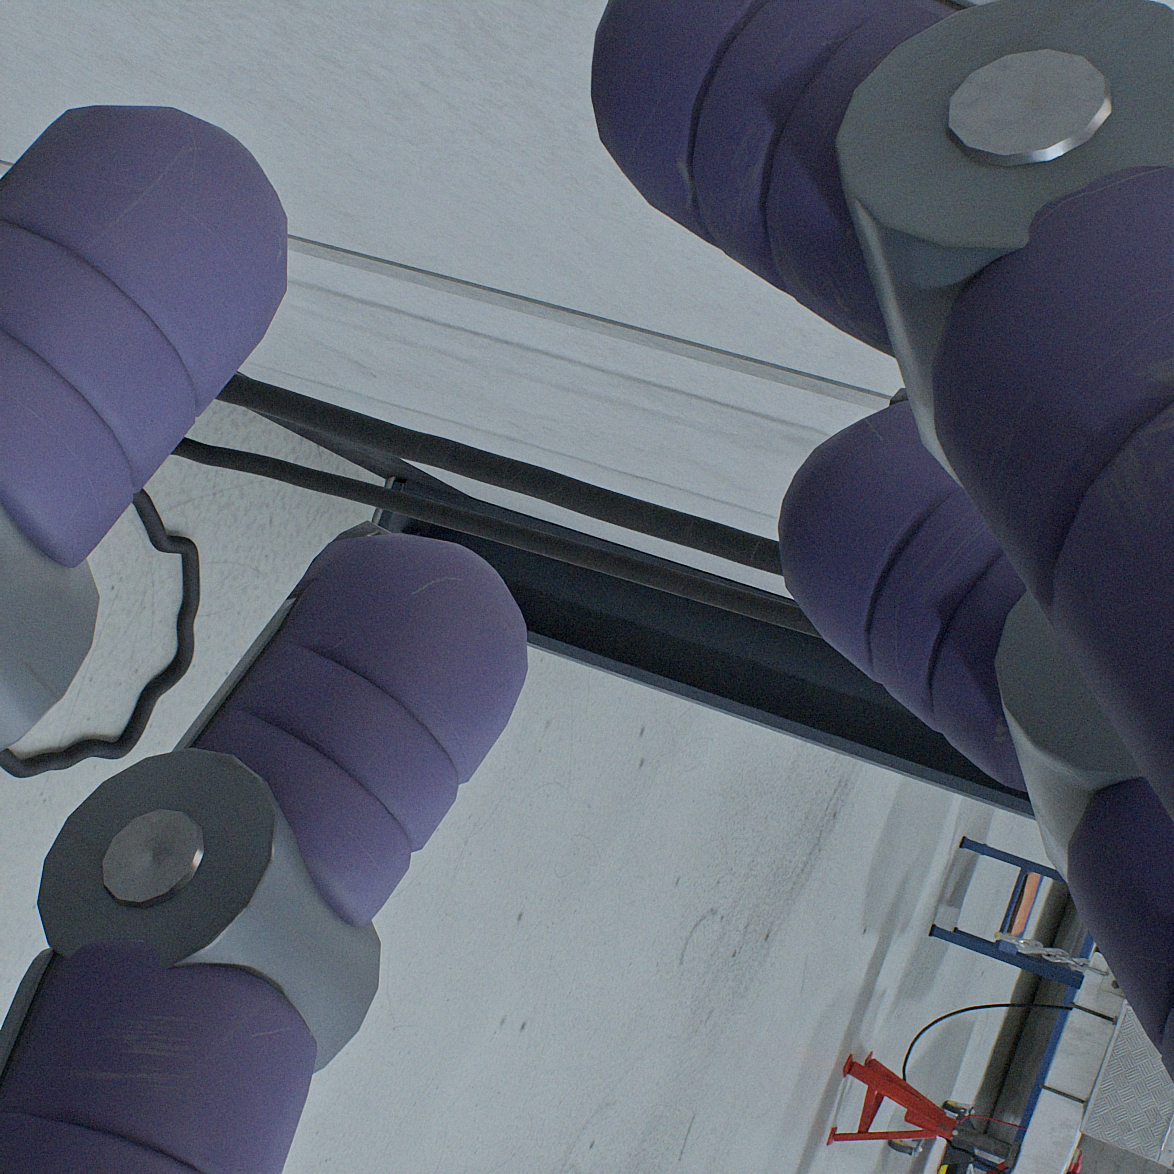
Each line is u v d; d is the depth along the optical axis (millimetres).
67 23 769
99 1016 141
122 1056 139
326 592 161
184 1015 141
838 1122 5503
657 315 935
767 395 1037
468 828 2818
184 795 152
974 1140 5315
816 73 109
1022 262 94
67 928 148
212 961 144
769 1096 4743
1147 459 85
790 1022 4706
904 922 5470
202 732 157
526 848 3019
